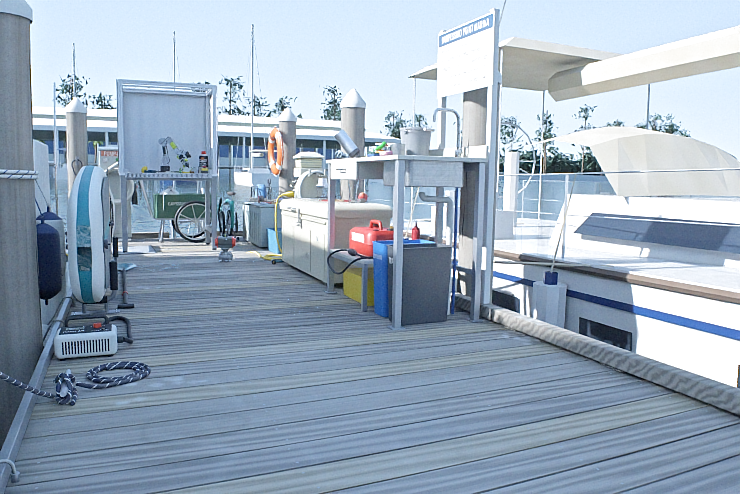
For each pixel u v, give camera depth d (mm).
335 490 1429
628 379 2266
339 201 4480
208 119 6504
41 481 1418
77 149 6553
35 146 4395
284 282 4302
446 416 1896
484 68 3178
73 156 6549
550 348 2690
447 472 1524
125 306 3337
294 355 2531
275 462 1563
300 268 4663
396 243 2951
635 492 1421
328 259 3771
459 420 1863
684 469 1535
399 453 1631
